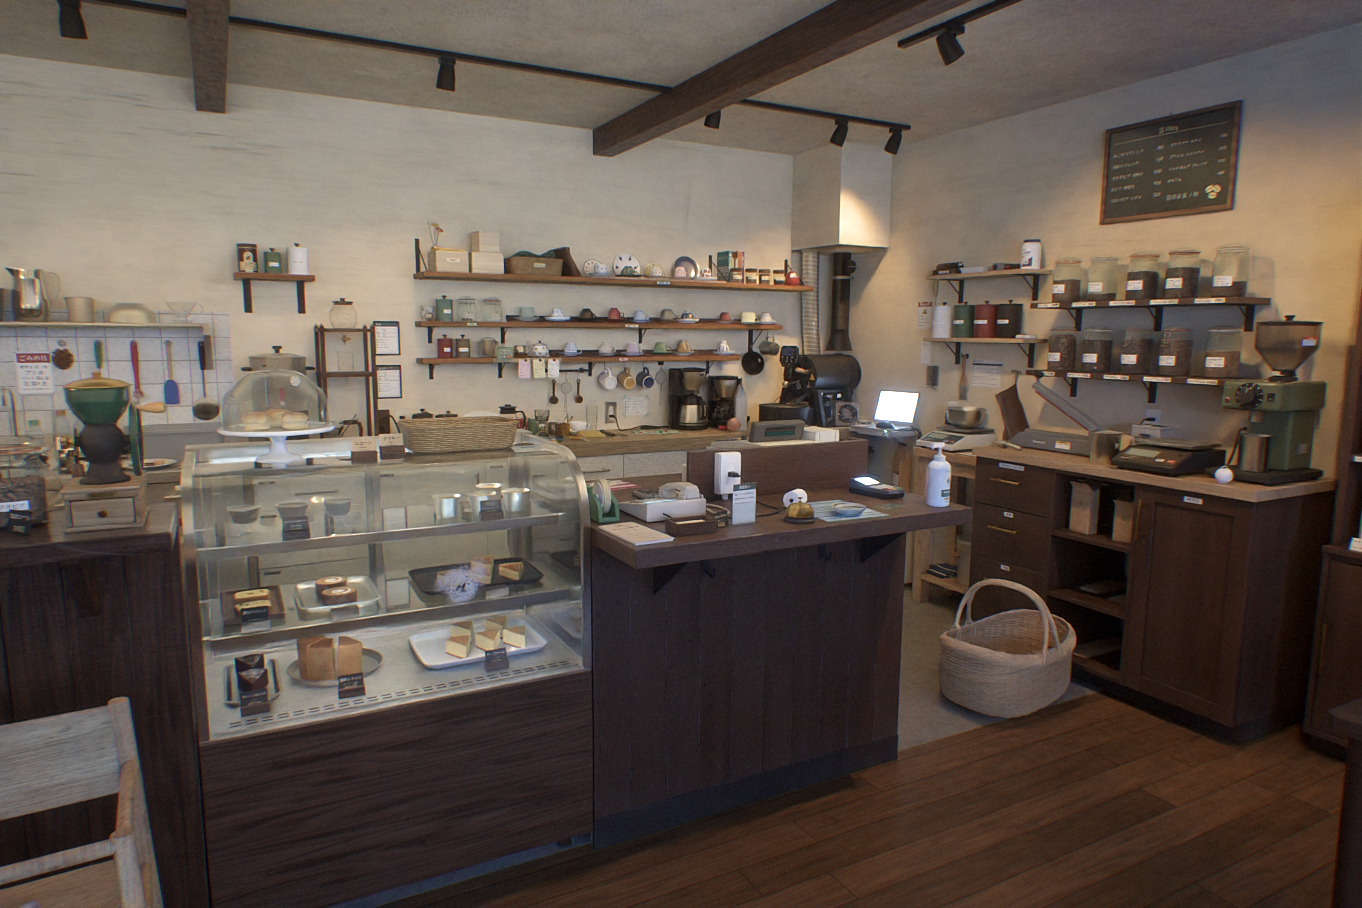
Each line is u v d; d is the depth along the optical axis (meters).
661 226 4.749
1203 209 3.354
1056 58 3.279
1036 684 3.113
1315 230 3.036
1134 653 3.196
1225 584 2.894
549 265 4.233
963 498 4.526
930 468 2.482
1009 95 3.790
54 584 1.656
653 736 2.368
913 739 2.972
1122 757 2.856
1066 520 3.525
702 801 2.472
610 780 2.320
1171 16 2.840
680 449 4.417
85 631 1.691
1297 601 3.003
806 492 2.695
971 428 4.341
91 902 1.316
